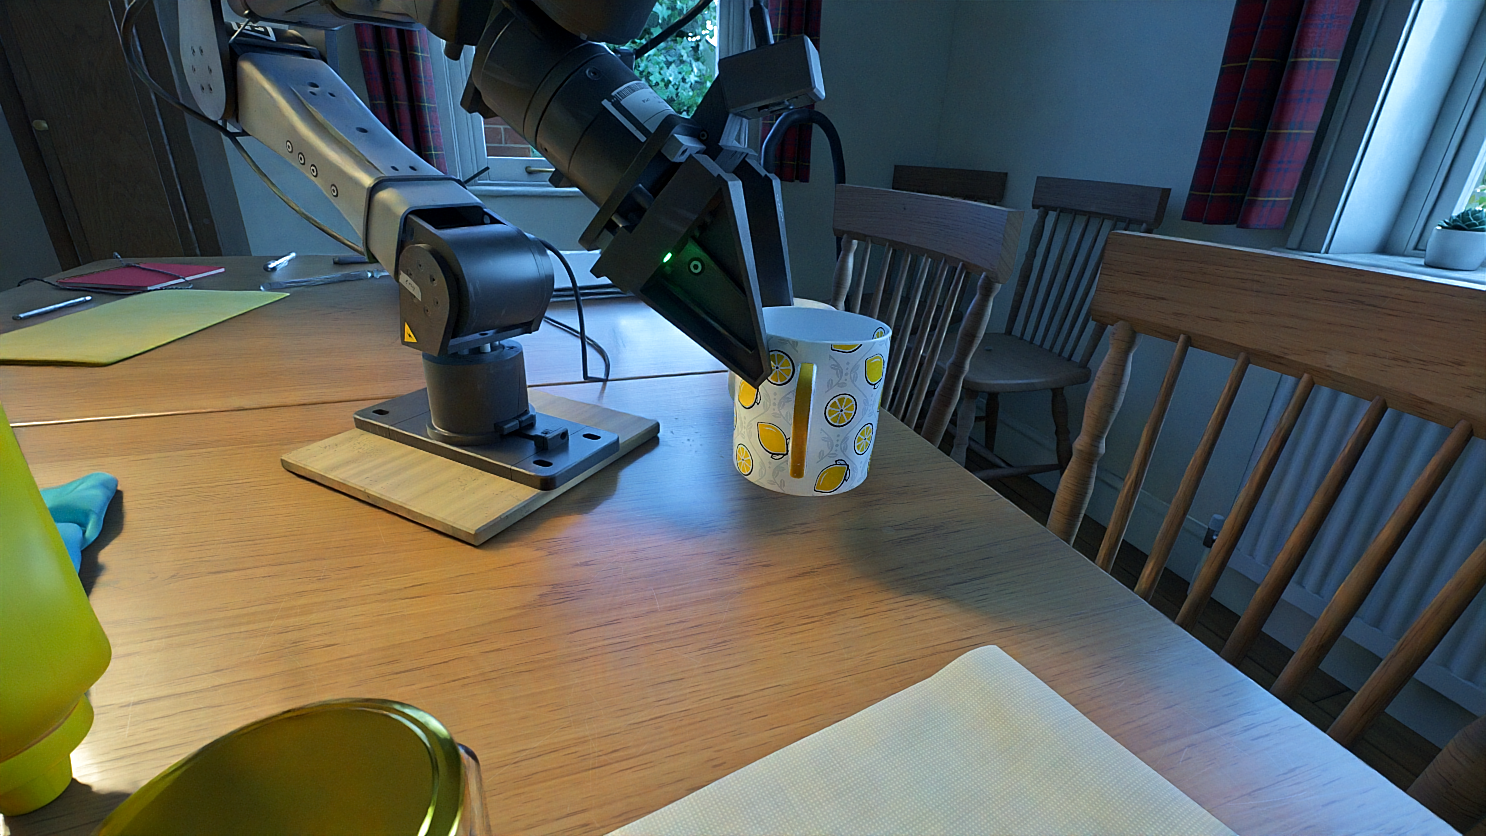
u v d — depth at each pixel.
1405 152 1.257
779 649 0.301
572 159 0.317
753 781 0.233
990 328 2.246
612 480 0.442
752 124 2.167
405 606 0.319
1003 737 0.253
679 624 0.314
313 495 0.410
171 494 0.404
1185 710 0.277
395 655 0.289
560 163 0.325
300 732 0.138
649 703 0.270
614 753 0.248
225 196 1.715
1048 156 1.934
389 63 1.680
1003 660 0.288
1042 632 0.319
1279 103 1.220
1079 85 1.807
